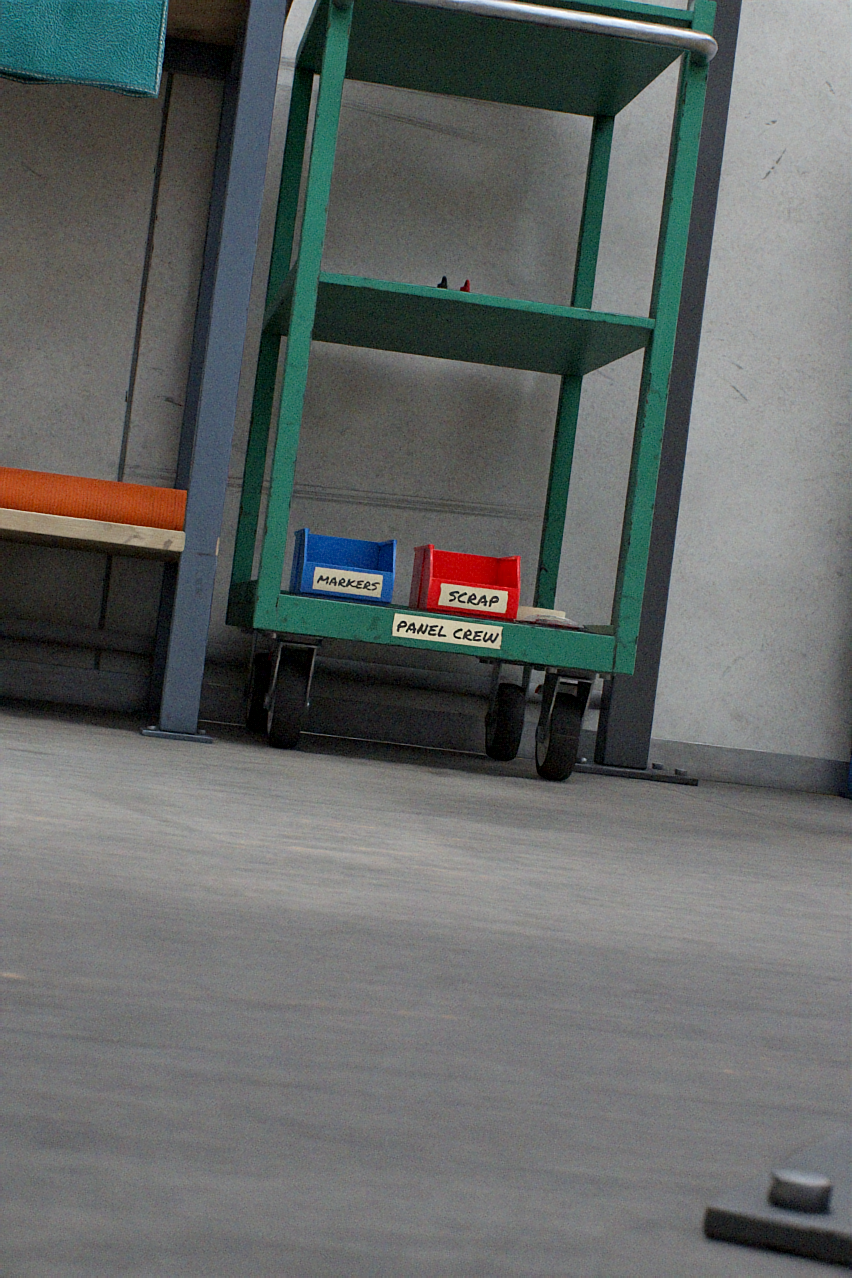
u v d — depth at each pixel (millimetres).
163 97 3327
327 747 2994
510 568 2873
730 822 2437
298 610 2732
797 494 3446
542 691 2918
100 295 3319
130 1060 728
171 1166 594
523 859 1657
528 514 3397
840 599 3456
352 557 2937
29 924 1007
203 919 1097
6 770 1894
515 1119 711
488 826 1940
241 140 2737
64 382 3314
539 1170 643
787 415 3443
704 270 3261
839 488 3454
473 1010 919
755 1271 561
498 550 3392
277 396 3351
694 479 3427
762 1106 786
